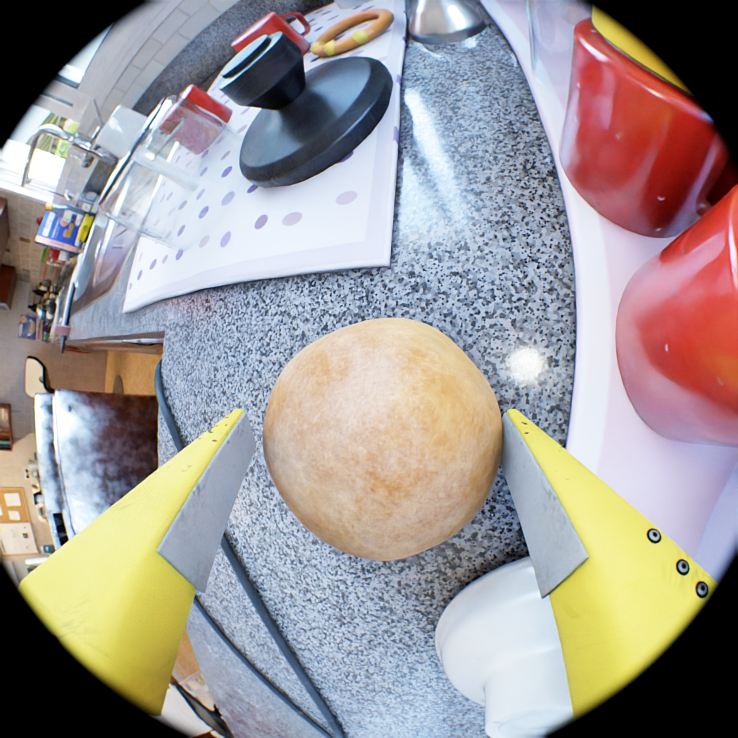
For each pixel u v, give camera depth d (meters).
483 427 0.077
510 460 0.082
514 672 0.054
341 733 0.103
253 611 0.156
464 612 0.086
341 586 0.128
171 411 0.216
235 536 0.167
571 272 0.099
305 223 0.156
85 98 0.316
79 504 0.600
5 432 1.349
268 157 0.150
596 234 0.089
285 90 0.123
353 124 0.129
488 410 0.081
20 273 1.395
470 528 0.106
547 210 0.105
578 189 0.090
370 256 0.135
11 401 1.538
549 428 0.098
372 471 0.070
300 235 0.156
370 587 0.121
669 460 0.067
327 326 0.149
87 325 0.456
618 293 0.084
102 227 0.732
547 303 0.103
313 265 0.149
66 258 0.898
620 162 0.059
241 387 0.174
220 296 0.196
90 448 0.731
